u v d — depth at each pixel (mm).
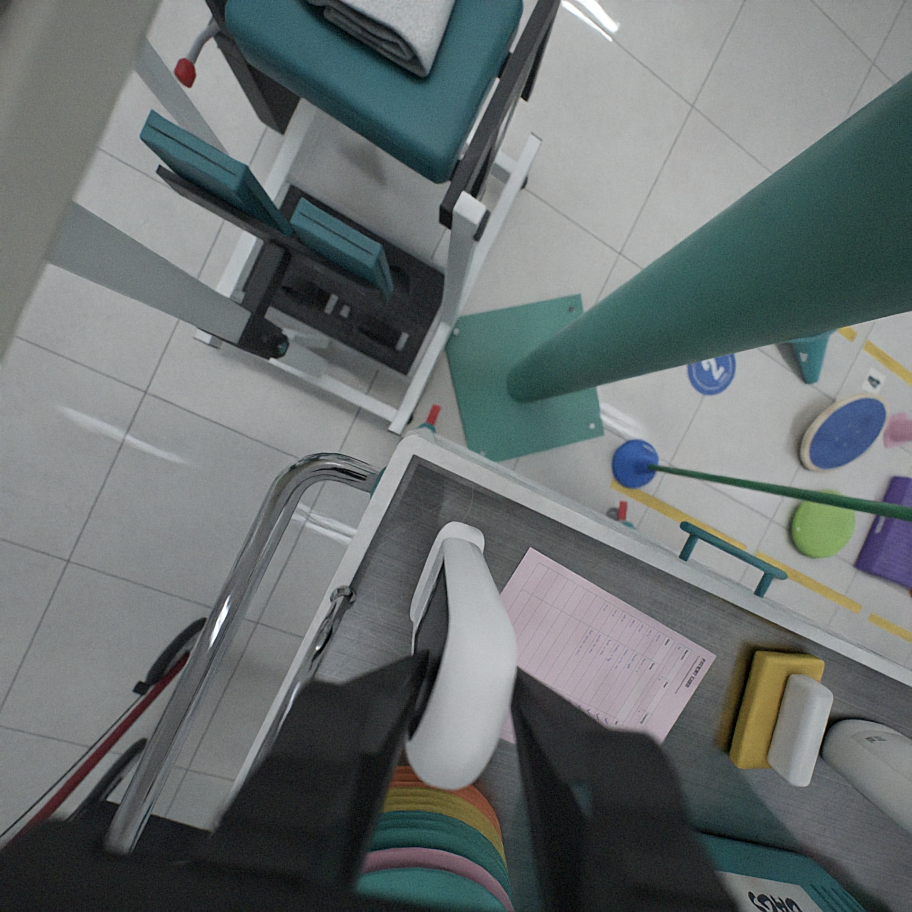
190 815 1064
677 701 260
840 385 1295
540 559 227
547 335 1070
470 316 1024
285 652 1057
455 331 1012
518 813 248
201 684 212
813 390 1277
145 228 875
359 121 538
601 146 1045
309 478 210
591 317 512
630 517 1207
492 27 533
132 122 847
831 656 282
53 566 926
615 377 538
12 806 976
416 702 118
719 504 1263
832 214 204
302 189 838
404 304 906
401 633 218
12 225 60
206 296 415
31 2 52
